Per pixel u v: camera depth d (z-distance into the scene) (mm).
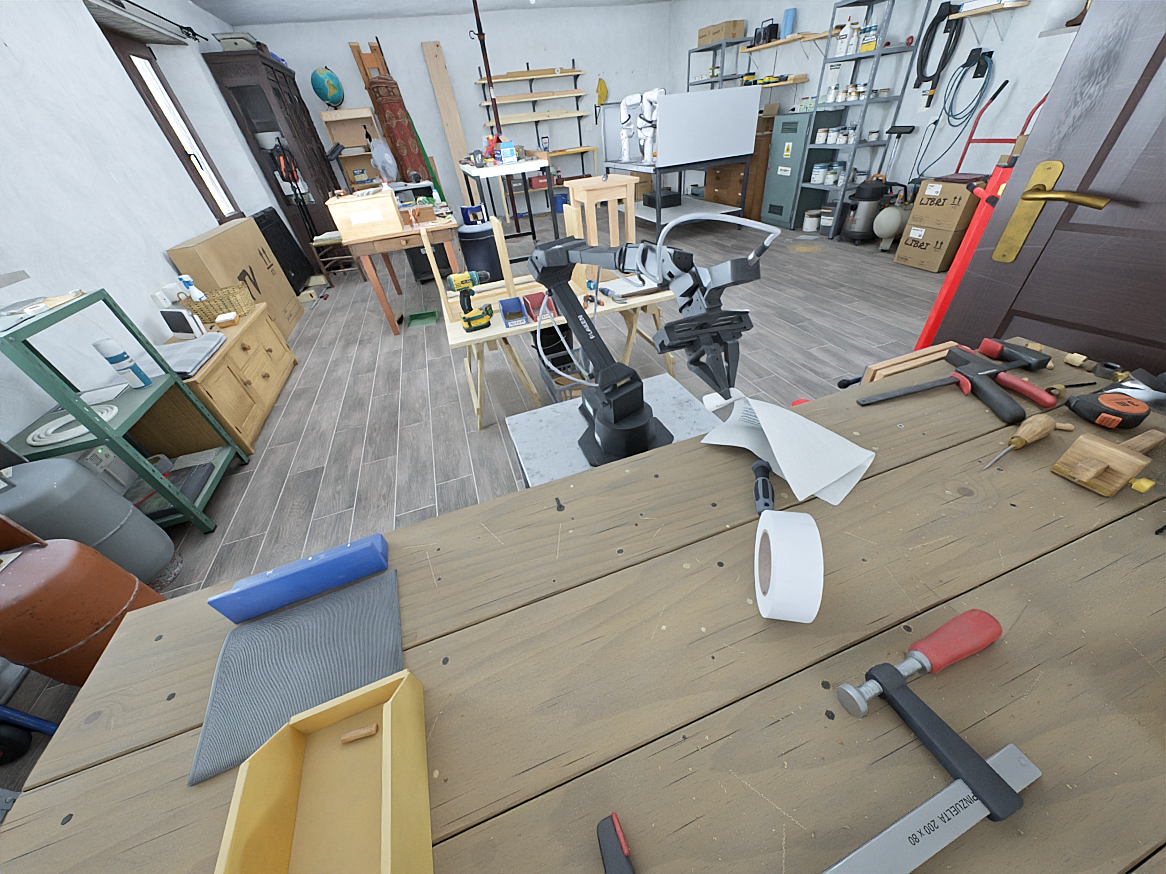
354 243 2806
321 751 357
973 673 361
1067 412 619
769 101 5007
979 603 408
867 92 3539
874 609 413
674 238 4918
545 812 314
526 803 321
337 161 5455
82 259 1954
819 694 359
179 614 483
